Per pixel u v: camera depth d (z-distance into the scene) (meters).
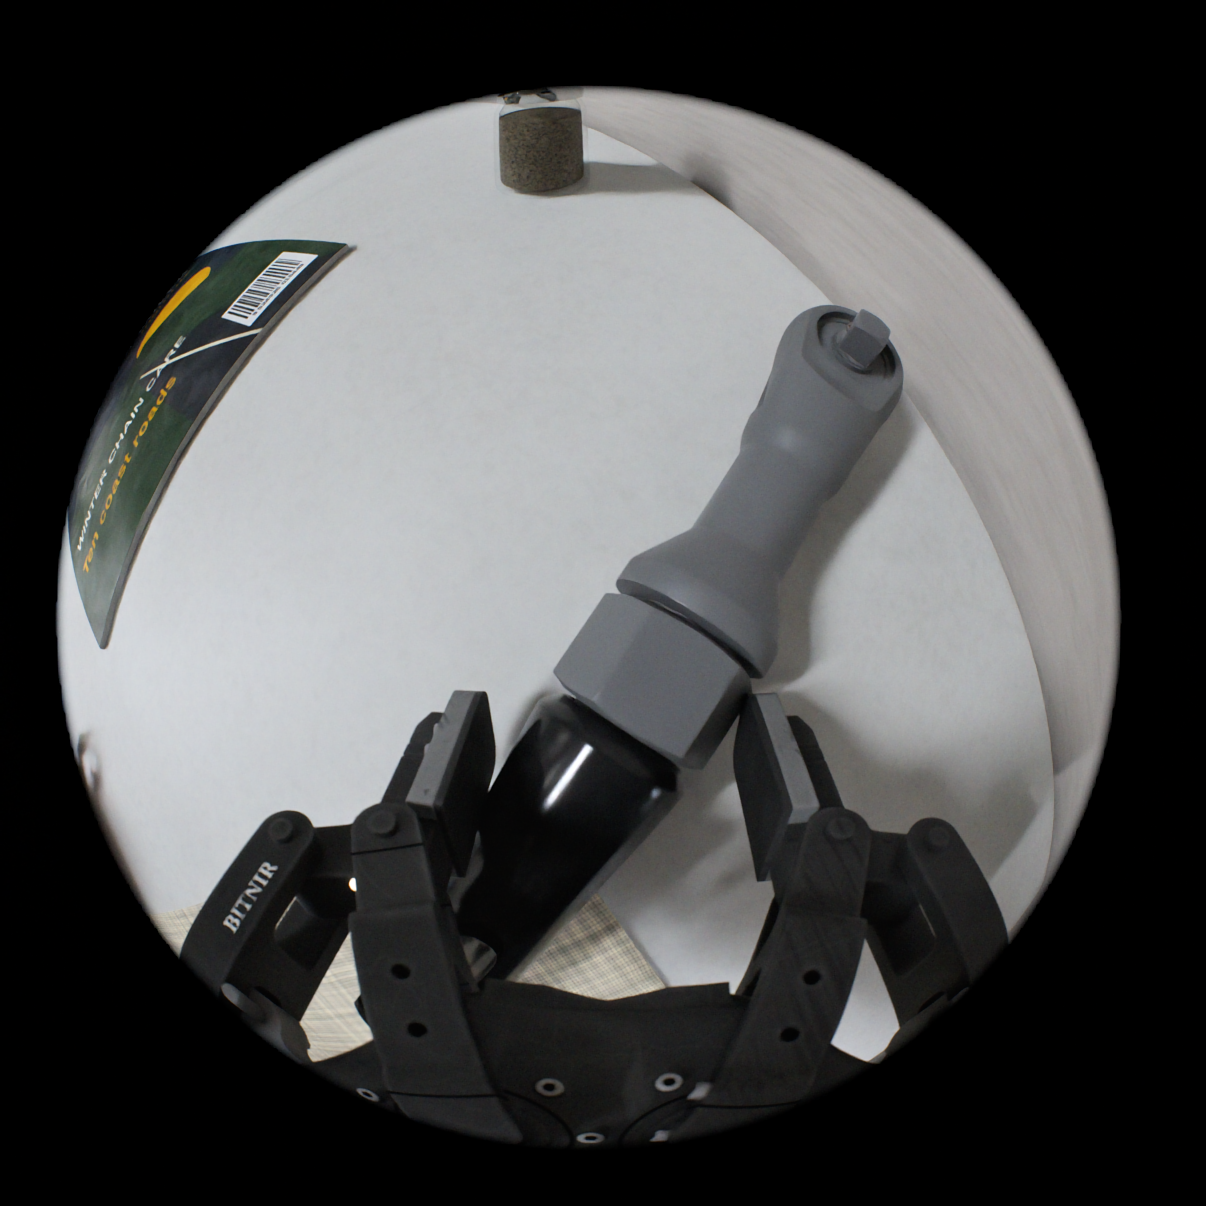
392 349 0.144
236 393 0.142
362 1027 0.116
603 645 0.105
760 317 0.149
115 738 0.126
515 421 0.142
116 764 0.124
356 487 0.139
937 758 0.133
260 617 0.134
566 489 0.140
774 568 0.108
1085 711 0.113
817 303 0.151
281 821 0.070
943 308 0.111
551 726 0.100
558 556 0.137
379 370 0.143
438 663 0.134
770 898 0.128
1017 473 0.123
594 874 0.097
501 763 0.131
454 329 0.145
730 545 0.105
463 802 0.093
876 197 0.091
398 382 0.143
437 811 0.081
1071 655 0.122
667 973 0.125
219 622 0.133
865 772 0.133
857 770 0.133
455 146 0.163
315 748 0.130
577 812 0.094
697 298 0.149
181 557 0.135
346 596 0.135
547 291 0.148
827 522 0.141
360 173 0.161
